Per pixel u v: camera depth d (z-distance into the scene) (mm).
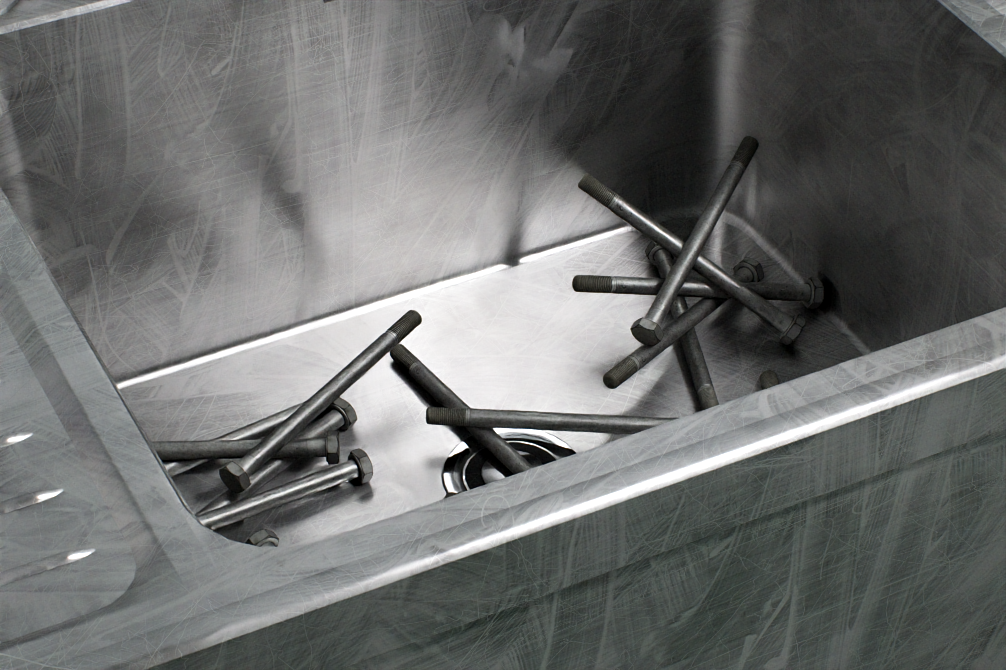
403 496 1587
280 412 1630
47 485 1191
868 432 1231
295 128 1624
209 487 1594
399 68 1636
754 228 1798
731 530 1237
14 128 1528
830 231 1704
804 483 1232
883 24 1578
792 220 1747
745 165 1719
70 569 1147
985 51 1486
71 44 1514
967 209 1546
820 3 1640
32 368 1256
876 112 1612
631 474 1185
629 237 1795
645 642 1258
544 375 1678
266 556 1145
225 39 1563
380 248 1712
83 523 1171
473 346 1701
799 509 1252
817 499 1254
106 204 1590
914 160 1586
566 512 1166
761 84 1736
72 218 1584
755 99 1747
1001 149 1497
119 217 1600
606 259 1776
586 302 1738
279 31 1578
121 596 1133
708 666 1294
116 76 1541
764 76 1730
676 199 1812
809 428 1212
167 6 1531
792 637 1313
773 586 1280
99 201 1586
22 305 1286
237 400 1659
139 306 1645
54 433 1219
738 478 1206
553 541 1170
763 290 1711
